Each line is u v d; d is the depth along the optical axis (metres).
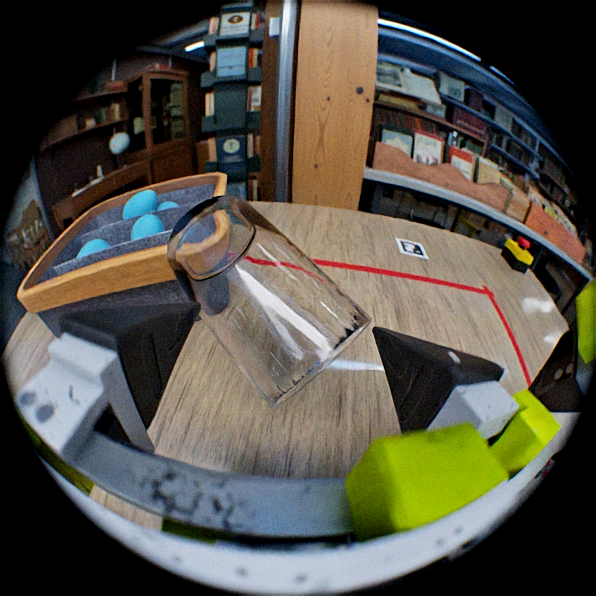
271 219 0.420
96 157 1.108
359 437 0.148
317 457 0.136
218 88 0.562
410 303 0.262
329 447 0.142
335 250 0.342
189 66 1.556
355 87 0.424
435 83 1.538
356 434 0.150
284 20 0.229
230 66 0.469
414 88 0.872
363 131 0.524
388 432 0.149
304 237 0.369
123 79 0.827
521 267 0.359
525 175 2.004
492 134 1.727
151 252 0.149
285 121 0.488
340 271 0.302
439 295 0.277
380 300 0.263
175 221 0.317
